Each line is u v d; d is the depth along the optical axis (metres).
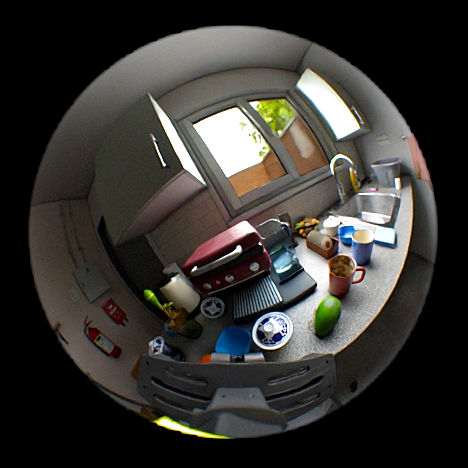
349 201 0.442
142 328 0.633
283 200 0.572
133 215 0.263
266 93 0.355
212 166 0.548
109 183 0.218
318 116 0.339
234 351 0.165
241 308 0.293
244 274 0.202
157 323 0.883
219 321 0.300
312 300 0.202
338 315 0.091
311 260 0.338
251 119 0.470
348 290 0.132
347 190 0.523
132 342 0.377
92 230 0.536
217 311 0.322
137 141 0.189
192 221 0.588
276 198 0.531
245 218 0.557
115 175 0.214
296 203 0.567
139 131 0.175
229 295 0.425
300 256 0.402
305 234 0.477
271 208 0.575
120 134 0.155
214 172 0.558
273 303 0.252
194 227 0.597
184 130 0.476
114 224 0.267
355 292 0.117
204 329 0.280
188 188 0.393
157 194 0.265
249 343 0.160
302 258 0.383
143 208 0.270
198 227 0.597
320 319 0.115
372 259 0.123
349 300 0.117
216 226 0.597
